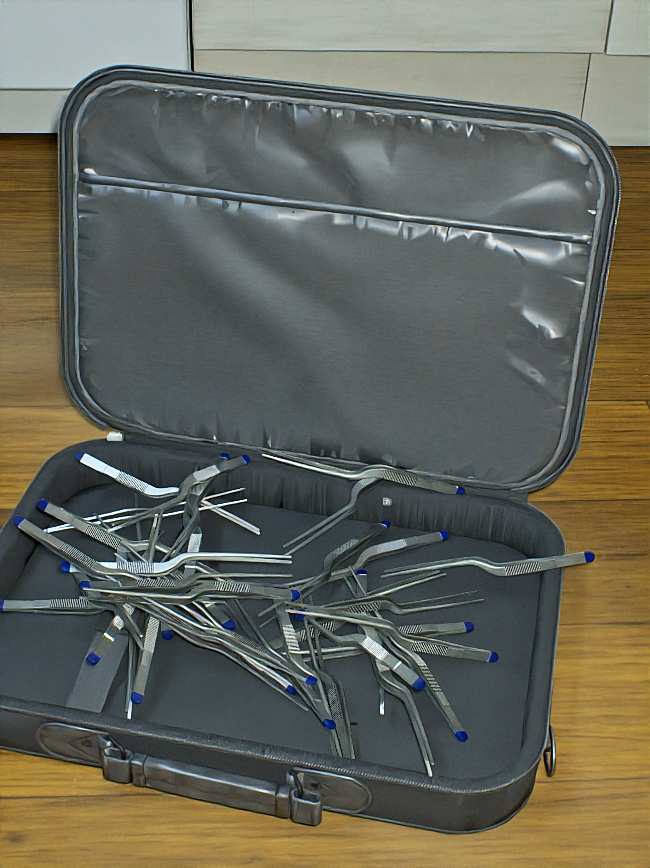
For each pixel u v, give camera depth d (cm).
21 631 99.7
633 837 88.4
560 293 100.4
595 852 87.3
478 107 95.9
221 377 109.1
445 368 104.8
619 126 176.9
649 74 173.0
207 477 107.0
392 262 102.2
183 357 109.2
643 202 165.6
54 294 142.9
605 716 96.9
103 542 101.2
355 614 95.7
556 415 104.4
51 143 174.1
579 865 86.4
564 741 94.9
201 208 103.2
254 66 169.0
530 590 105.2
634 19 161.9
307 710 94.2
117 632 93.2
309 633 98.0
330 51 168.5
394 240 101.5
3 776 90.8
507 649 99.9
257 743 87.3
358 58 169.3
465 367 104.5
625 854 87.2
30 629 99.9
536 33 162.2
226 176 102.5
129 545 101.2
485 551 108.8
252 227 102.9
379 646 93.7
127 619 92.9
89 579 99.1
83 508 111.6
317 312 105.0
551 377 103.3
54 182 164.8
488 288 101.6
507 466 107.2
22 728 89.8
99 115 102.1
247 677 96.7
